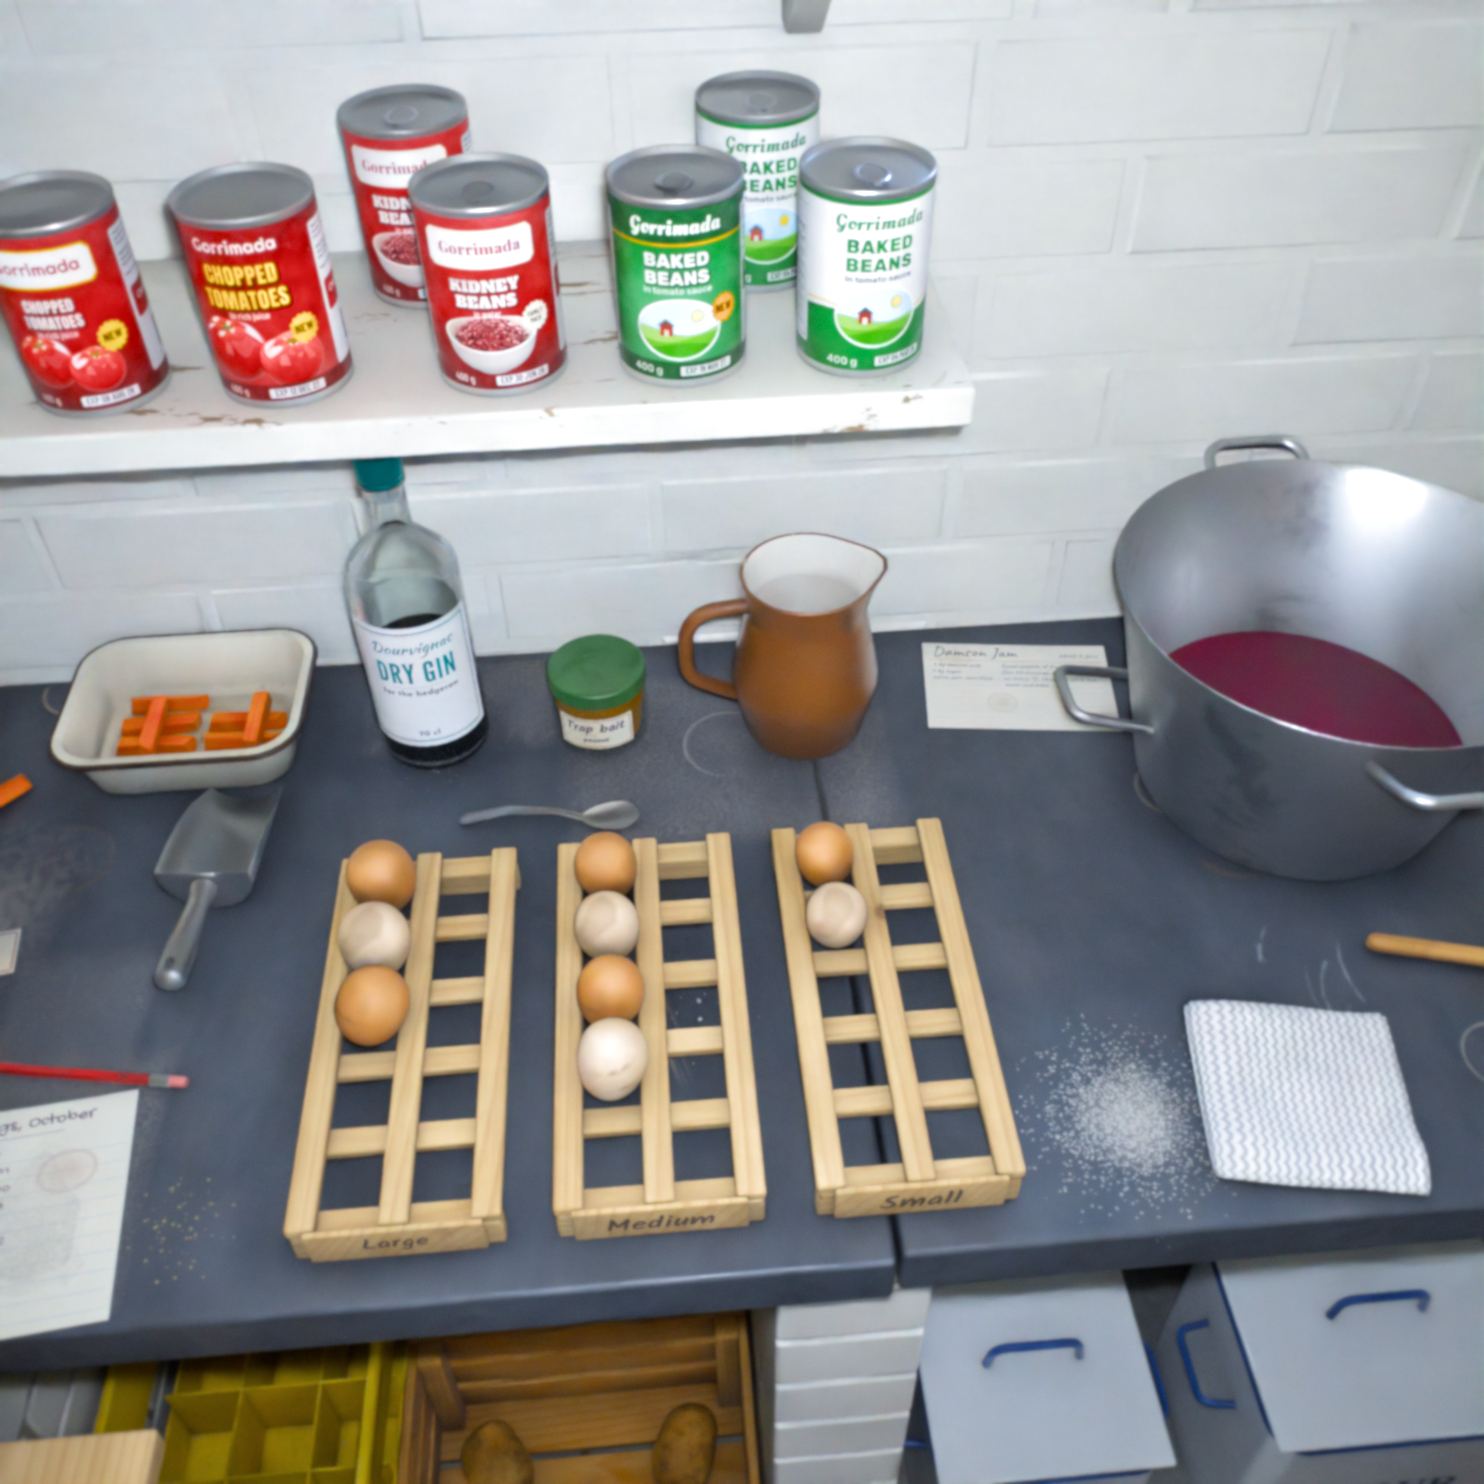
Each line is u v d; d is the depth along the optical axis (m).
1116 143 0.939
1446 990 0.939
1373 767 0.861
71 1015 0.935
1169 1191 0.838
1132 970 0.953
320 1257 0.803
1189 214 0.976
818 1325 0.951
